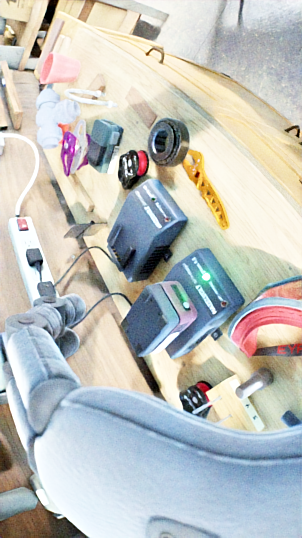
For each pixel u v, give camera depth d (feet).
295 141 2.531
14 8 4.239
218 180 1.552
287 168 1.741
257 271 1.442
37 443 0.229
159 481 0.165
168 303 1.487
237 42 4.238
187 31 5.027
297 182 1.643
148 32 5.916
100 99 2.340
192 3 4.713
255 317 1.205
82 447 0.194
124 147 2.153
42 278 2.164
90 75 2.436
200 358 1.816
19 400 0.333
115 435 0.192
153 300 1.491
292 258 1.287
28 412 0.237
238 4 3.945
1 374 1.148
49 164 3.320
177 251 1.863
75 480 0.192
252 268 1.463
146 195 1.830
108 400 0.217
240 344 1.345
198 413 1.736
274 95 4.021
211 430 0.194
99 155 2.182
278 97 3.976
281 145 2.038
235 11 4.040
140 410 0.207
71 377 0.277
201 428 0.195
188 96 1.797
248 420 1.438
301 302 1.048
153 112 1.849
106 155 2.180
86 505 0.191
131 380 2.085
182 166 1.737
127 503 0.168
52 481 0.215
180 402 2.011
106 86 2.251
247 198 1.432
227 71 4.580
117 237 2.039
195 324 1.571
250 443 0.176
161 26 5.550
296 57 3.503
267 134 2.059
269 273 1.391
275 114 3.411
